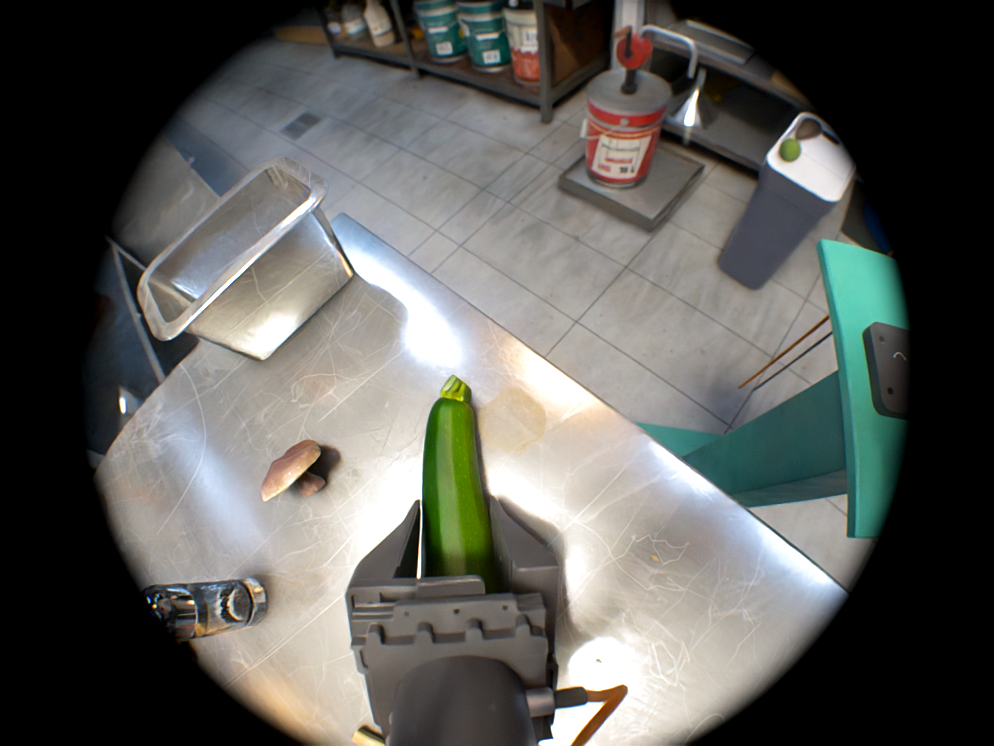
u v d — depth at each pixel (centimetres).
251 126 224.2
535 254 142.7
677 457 24.9
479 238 149.9
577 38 152.9
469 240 150.3
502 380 29.0
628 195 143.6
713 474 58.5
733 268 121.1
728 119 141.2
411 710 11.6
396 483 27.0
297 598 24.6
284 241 26.7
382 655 13.3
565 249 141.6
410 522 20.1
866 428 20.5
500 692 12.3
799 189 83.1
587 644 21.3
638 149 125.6
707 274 128.7
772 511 96.5
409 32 218.0
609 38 186.3
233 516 27.7
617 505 24.3
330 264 31.9
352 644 13.2
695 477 24.2
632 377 118.1
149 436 32.0
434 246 151.7
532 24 140.4
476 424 27.9
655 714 19.0
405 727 11.0
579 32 150.7
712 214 138.8
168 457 30.8
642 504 24.1
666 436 108.2
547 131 171.4
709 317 122.3
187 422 31.9
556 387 28.1
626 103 114.2
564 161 161.2
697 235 135.8
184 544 27.3
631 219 140.6
